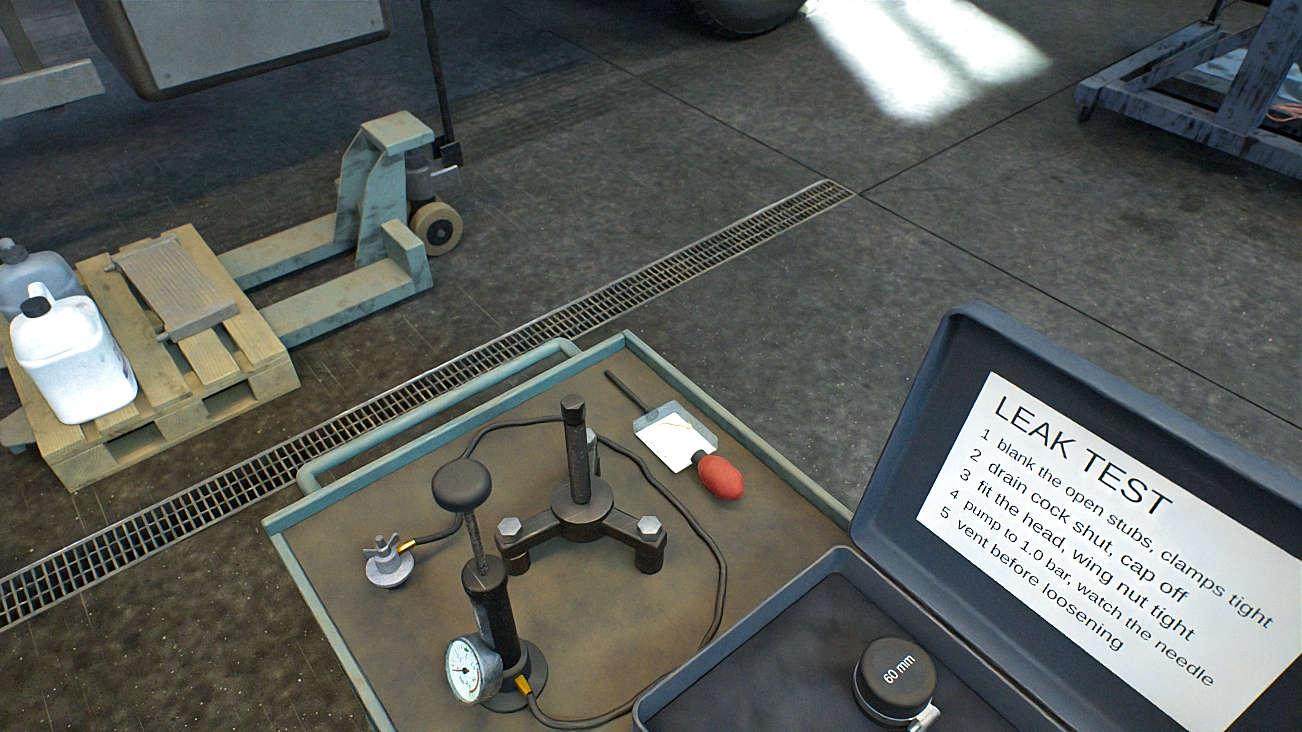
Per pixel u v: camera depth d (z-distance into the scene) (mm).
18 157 3328
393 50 4070
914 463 853
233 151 3348
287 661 1748
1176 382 2332
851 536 896
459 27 4276
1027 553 779
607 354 1213
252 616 1826
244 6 2587
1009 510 783
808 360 2413
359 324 2550
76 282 2143
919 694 772
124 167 3262
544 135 3422
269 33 2674
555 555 966
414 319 2565
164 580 1894
